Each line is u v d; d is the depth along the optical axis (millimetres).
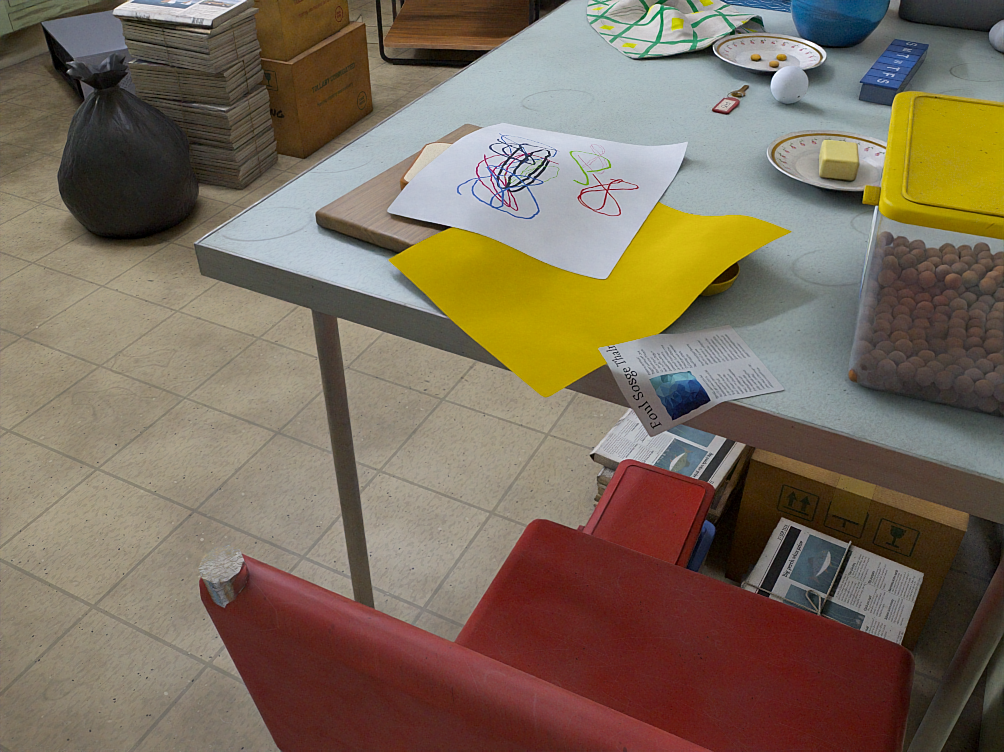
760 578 1216
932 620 1431
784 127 1056
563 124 1062
